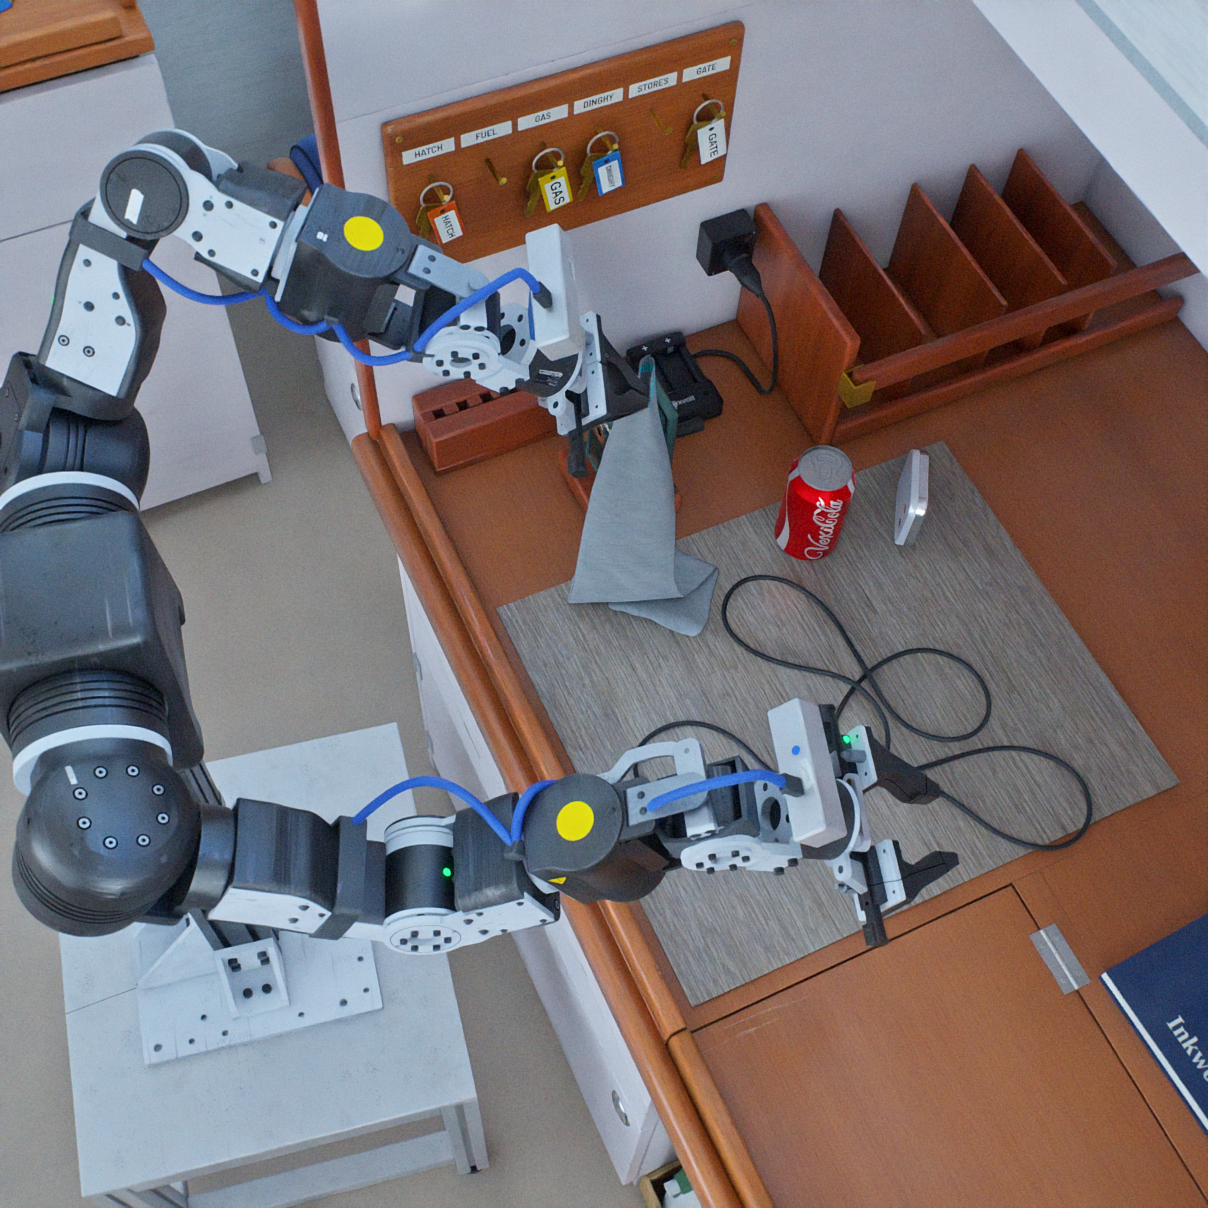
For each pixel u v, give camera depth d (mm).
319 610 2370
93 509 1019
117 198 962
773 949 1262
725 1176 1175
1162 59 801
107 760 921
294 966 1606
